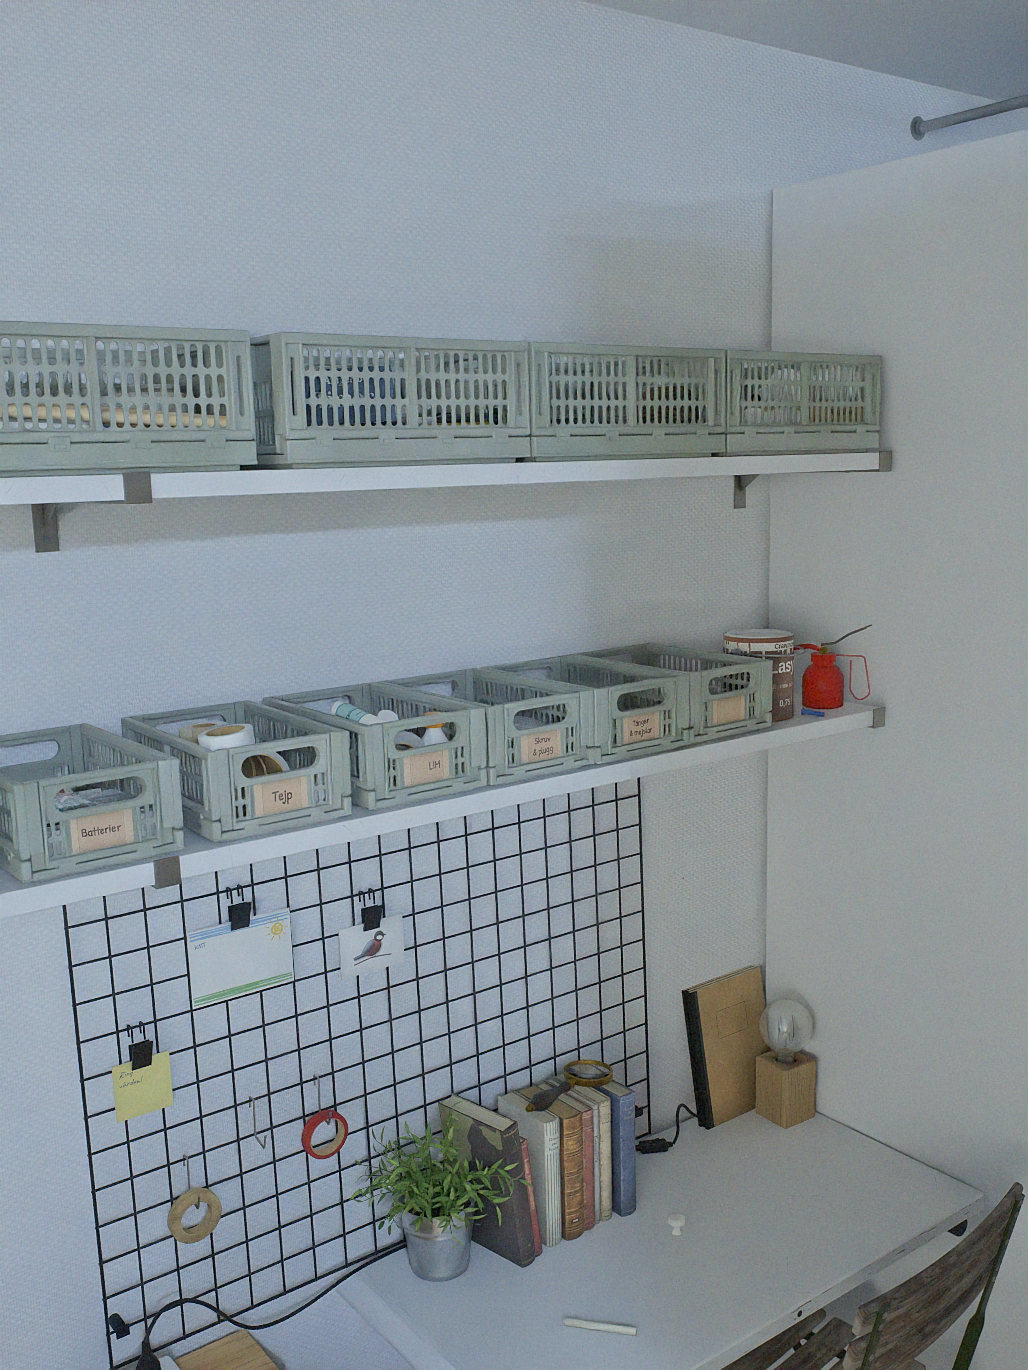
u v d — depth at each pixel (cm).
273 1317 188.3
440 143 180.0
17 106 146.8
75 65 149.9
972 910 204.7
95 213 153.4
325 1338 194.4
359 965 186.9
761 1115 235.0
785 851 234.7
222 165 161.9
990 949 203.0
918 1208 205.3
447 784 158.3
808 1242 197.3
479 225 185.5
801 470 188.4
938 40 214.2
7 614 153.3
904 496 204.8
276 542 172.9
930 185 194.1
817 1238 198.2
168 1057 170.4
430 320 182.7
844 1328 213.3
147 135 155.9
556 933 211.7
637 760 176.2
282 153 166.4
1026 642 191.3
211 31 158.9
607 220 199.2
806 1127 230.8
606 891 215.1
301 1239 189.5
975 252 189.7
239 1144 178.3
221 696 171.0
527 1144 191.0
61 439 124.3
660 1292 186.4
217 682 170.4
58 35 148.4
